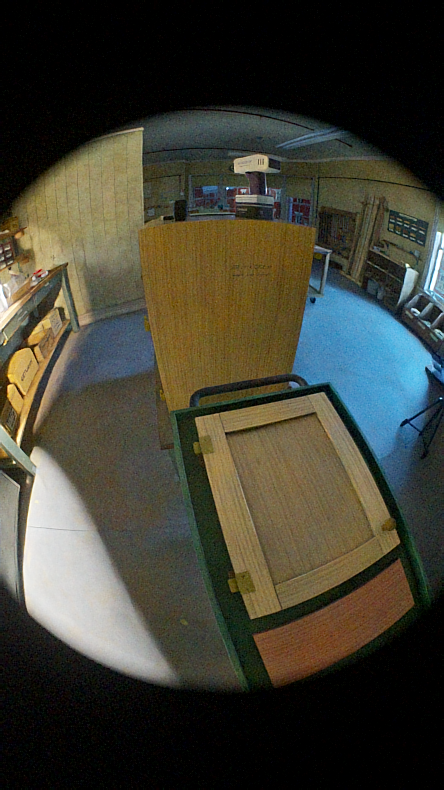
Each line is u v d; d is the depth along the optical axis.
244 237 0.518
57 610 0.533
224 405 0.588
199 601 0.758
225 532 0.377
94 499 1.081
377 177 1.978
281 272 0.620
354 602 0.255
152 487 1.172
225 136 2.249
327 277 3.725
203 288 0.608
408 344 2.295
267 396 0.606
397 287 2.772
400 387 1.729
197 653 0.533
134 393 1.636
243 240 0.525
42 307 2.016
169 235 0.469
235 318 0.706
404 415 1.506
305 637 0.219
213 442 0.509
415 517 0.938
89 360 1.920
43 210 1.148
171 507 1.102
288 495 0.432
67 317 2.277
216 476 0.455
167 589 0.790
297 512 0.406
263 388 0.967
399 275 2.593
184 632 0.622
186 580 0.835
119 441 1.359
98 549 0.882
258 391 0.972
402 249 2.459
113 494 1.119
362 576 0.306
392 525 0.324
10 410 1.083
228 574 0.335
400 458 1.249
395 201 2.000
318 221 4.461
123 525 1.004
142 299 2.485
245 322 0.725
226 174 4.547
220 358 0.804
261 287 0.646
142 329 2.239
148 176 4.087
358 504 0.404
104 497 1.099
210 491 0.466
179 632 0.619
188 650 0.543
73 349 2.068
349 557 0.321
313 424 0.550
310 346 2.056
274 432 0.536
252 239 0.527
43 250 1.516
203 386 0.876
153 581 0.812
